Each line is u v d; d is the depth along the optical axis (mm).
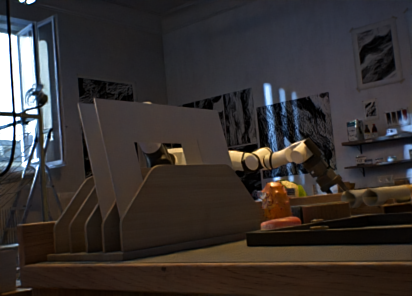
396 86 6581
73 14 7752
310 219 1323
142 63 8637
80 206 1078
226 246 989
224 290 716
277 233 899
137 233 936
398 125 6555
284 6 7582
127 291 836
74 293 945
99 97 7906
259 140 7807
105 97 7988
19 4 7136
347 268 609
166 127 1109
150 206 967
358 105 6880
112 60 8186
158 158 2518
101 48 8059
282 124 7567
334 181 2494
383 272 583
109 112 1010
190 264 758
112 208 962
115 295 879
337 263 621
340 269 614
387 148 6638
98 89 7913
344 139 6991
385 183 6614
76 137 7521
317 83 7244
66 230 1047
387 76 6647
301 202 1729
